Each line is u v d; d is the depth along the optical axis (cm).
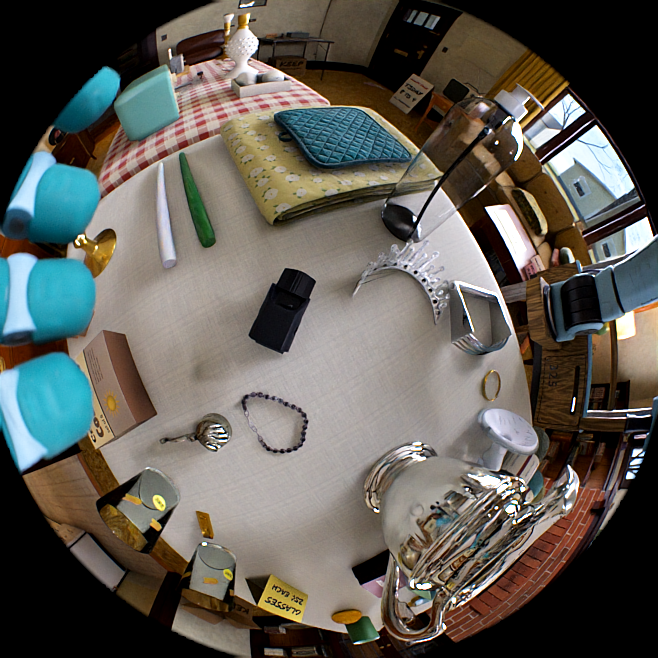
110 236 18.3
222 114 26.1
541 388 35.3
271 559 16.7
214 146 24.4
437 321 26.7
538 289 32.2
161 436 17.6
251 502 18.4
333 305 24.0
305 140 21.7
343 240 25.6
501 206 91.0
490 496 8.5
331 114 23.9
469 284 27.1
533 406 36.2
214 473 18.3
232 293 22.0
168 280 20.5
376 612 14.7
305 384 22.1
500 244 89.6
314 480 20.4
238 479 18.7
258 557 16.4
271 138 22.6
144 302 19.5
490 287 30.5
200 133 26.2
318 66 152.4
